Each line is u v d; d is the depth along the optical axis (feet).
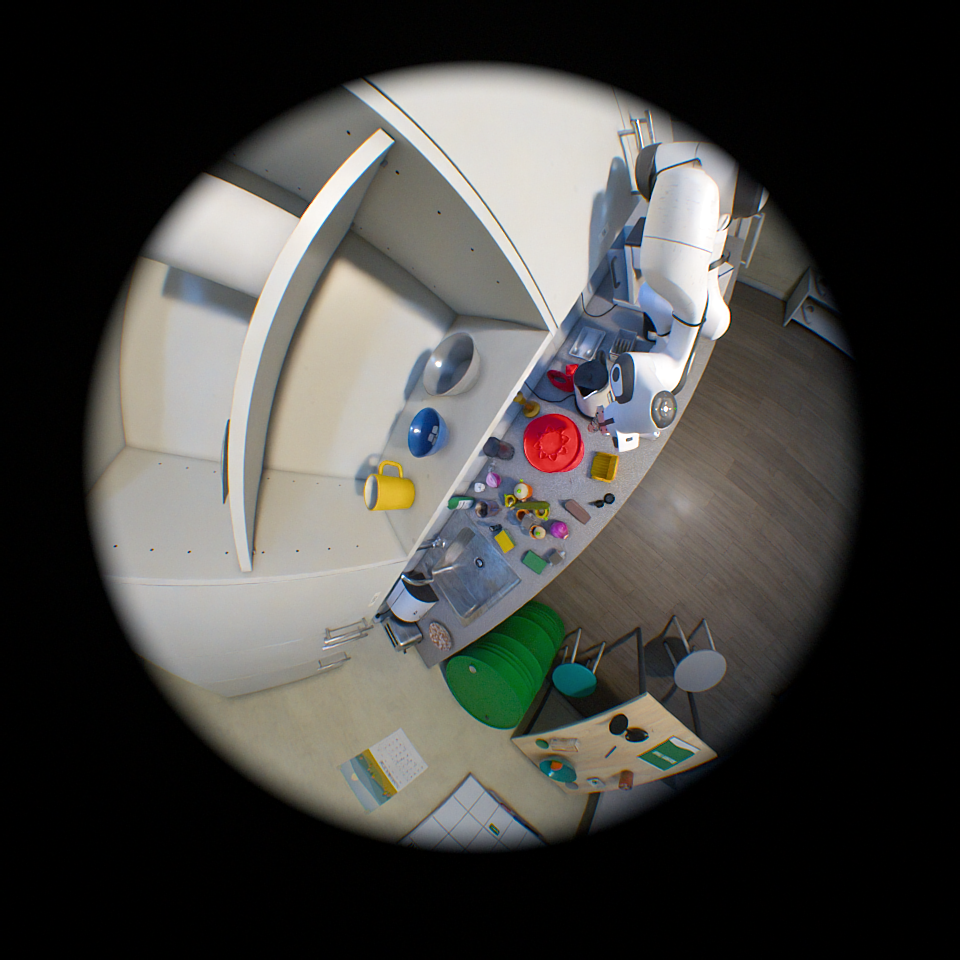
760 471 2.231
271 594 0.756
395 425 1.843
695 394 3.386
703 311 0.620
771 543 1.798
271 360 0.547
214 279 0.269
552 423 2.783
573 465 2.520
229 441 0.407
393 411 1.756
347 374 1.312
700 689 1.296
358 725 1.731
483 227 0.484
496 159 0.307
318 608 1.114
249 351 0.344
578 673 2.831
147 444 0.438
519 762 1.862
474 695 2.749
